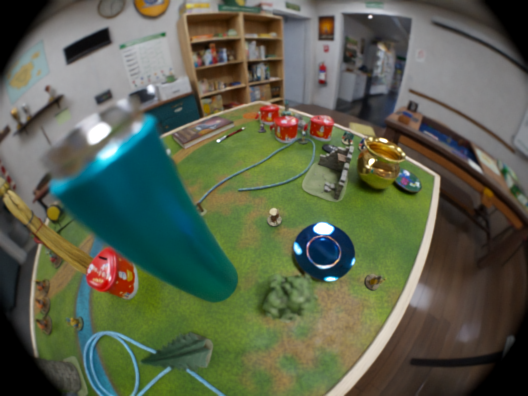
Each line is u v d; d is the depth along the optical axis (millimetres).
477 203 1201
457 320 487
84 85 934
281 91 2572
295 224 293
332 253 243
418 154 2057
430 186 336
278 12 1871
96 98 1116
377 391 373
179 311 186
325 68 2853
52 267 185
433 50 1170
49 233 121
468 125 1302
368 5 1413
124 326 152
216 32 1585
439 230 1089
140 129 59
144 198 65
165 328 164
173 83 1403
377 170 289
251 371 130
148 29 1068
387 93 6170
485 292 488
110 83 1163
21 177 611
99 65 942
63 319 112
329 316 178
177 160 478
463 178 722
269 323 178
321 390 103
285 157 447
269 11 1548
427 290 758
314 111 3323
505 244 419
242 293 211
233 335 167
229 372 128
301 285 138
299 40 2712
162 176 75
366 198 325
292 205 325
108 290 147
